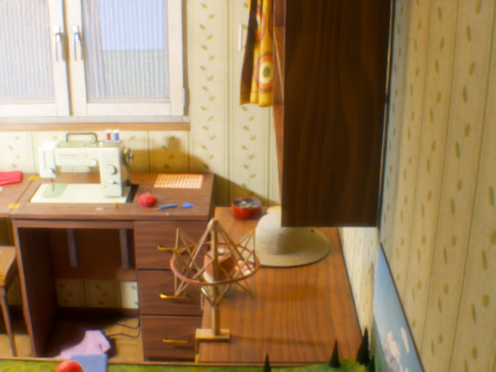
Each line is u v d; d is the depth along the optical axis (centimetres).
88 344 326.1
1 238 341.1
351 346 197.0
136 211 288.2
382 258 170.1
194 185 313.3
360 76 165.5
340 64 164.5
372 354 181.4
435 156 122.5
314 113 168.9
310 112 168.8
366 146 171.9
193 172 328.0
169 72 323.1
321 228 265.7
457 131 108.8
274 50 254.9
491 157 92.6
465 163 104.6
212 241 189.3
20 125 328.5
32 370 184.8
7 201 296.3
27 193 304.3
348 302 218.3
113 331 345.1
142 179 319.5
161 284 297.5
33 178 319.2
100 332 332.5
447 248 114.2
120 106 326.6
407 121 145.4
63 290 351.6
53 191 305.5
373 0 158.9
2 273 301.0
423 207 131.2
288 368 187.9
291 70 165.1
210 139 322.1
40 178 320.1
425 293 128.6
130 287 350.6
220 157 325.3
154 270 295.3
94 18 313.4
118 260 342.6
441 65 117.9
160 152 324.5
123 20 313.6
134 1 310.6
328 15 160.3
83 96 324.8
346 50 163.2
